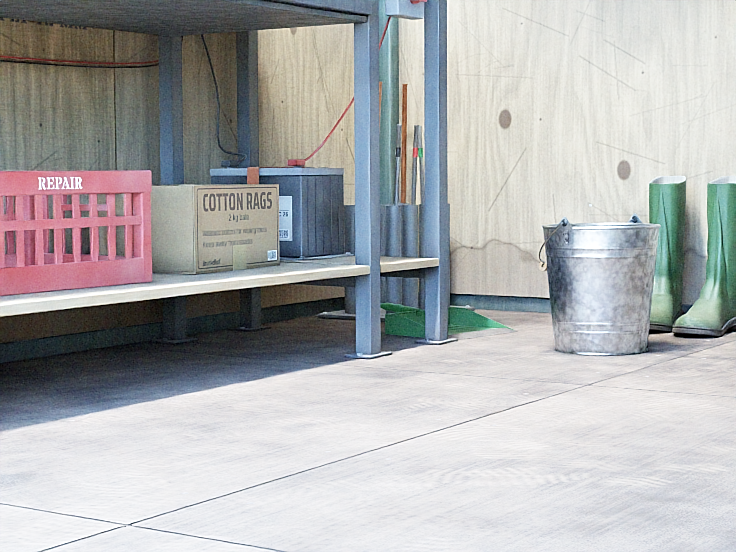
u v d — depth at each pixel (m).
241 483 1.817
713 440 2.086
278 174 3.240
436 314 3.269
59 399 2.499
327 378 2.733
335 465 1.924
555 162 3.906
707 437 2.109
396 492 1.761
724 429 2.173
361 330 3.039
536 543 1.516
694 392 2.535
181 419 2.290
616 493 1.748
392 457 1.976
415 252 3.844
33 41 3.017
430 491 1.765
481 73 4.010
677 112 3.710
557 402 2.435
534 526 1.588
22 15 2.812
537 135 3.929
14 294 2.339
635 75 3.766
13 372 2.841
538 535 1.549
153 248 2.818
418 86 4.122
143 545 1.517
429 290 3.275
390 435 2.140
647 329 3.092
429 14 3.228
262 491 1.770
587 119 3.847
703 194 3.687
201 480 1.836
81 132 3.144
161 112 3.297
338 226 3.337
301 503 1.705
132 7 2.687
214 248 2.826
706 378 2.704
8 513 1.664
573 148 3.874
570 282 3.048
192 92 3.451
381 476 1.853
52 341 3.110
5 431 2.192
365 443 2.079
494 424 2.228
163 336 3.338
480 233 4.045
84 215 3.161
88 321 3.183
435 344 3.247
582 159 3.862
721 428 2.182
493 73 3.989
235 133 3.594
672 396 2.492
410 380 2.701
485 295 4.064
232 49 3.573
